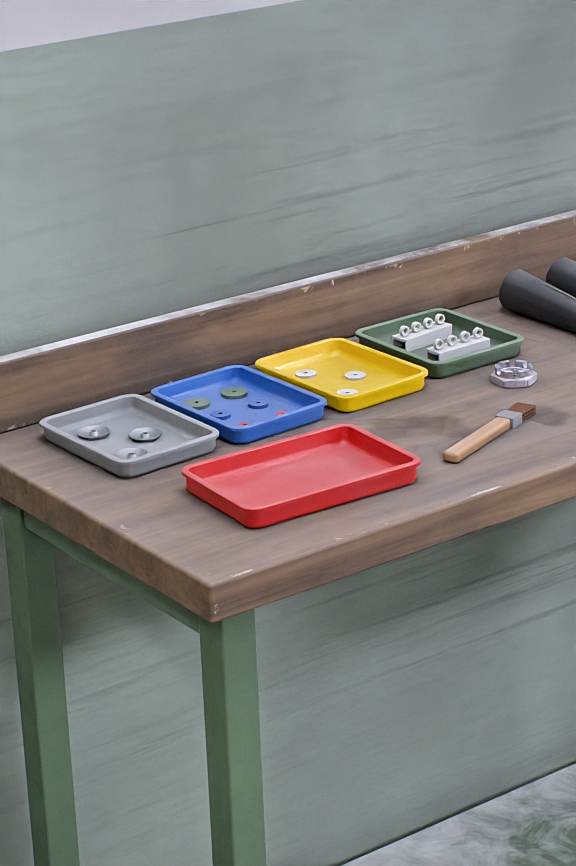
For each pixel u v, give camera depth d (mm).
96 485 2241
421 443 2315
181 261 2498
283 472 2244
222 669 2090
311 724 2816
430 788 2980
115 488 2232
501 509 2207
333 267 2631
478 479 2219
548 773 3114
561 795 2997
